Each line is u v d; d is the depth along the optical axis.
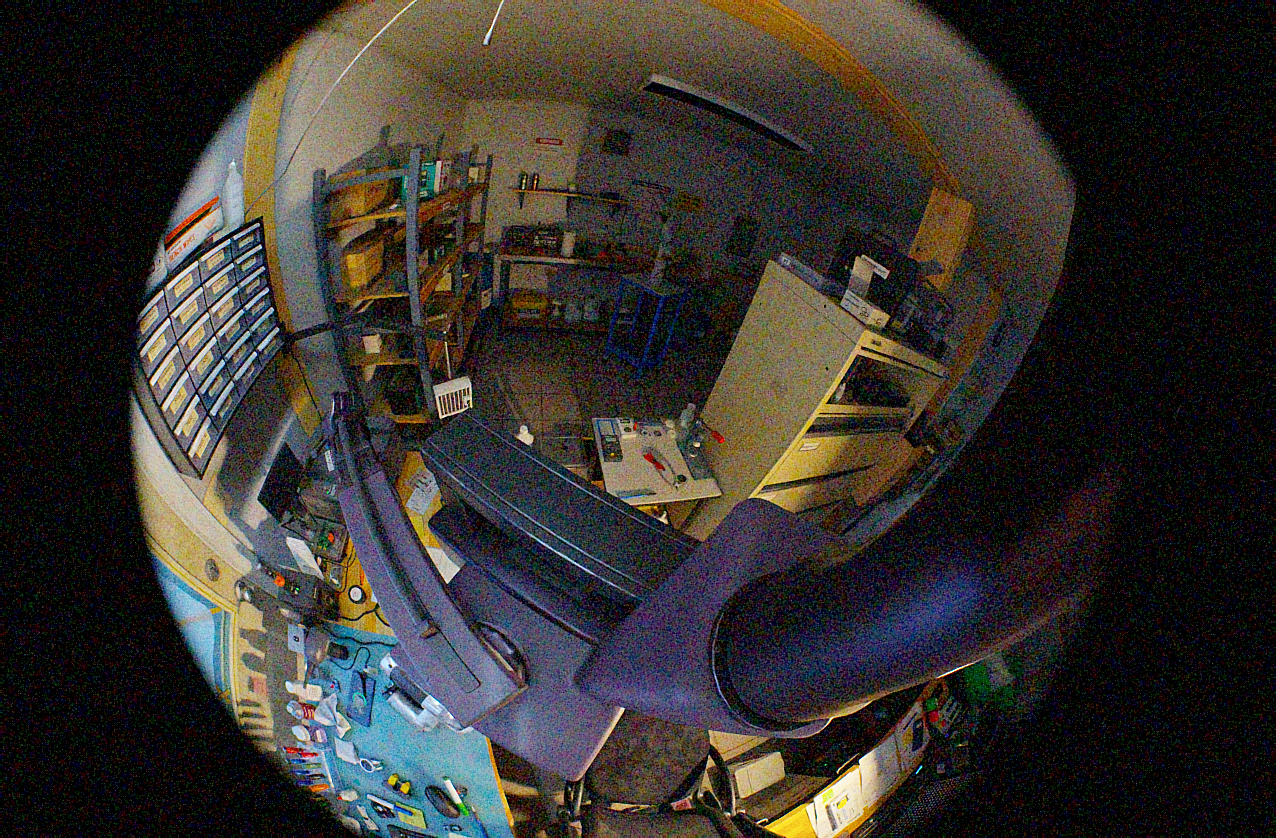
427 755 0.308
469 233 1.751
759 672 0.064
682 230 3.179
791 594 0.069
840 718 0.985
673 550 0.360
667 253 2.334
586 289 3.463
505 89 1.450
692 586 0.136
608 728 0.303
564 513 0.365
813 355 0.789
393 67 0.494
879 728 0.748
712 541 0.151
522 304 2.911
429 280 1.111
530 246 2.710
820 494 1.290
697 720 0.080
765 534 0.126
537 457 0.415
